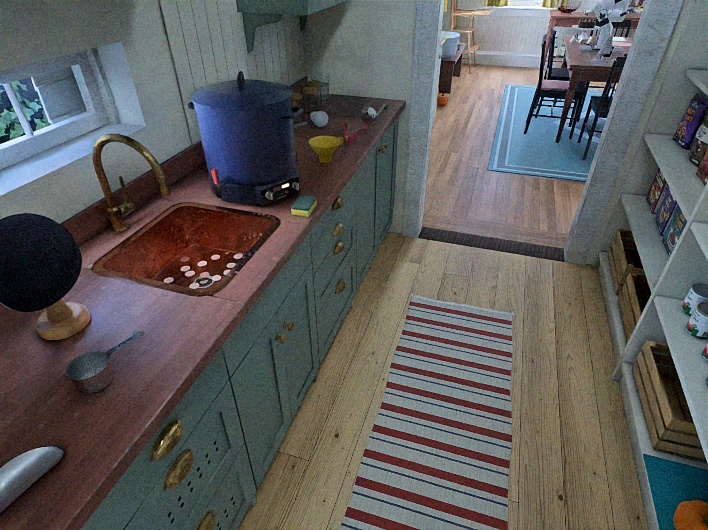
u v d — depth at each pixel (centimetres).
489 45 718.7
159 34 160.3
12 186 122.7
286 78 253.2
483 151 442.0
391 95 268.4
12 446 86.8
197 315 116.0
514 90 610.9
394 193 302.8
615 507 167.8
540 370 219.6
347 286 232.5
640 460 170.5
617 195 261.4
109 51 149.1
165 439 100.4
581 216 272.5
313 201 159.1
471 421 196.0
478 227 327.1
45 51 123.2
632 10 609.3
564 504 168.6
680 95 223.0
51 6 122.8
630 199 250.1
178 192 171.7
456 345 232.2
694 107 213.4
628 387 195.3
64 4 126.0
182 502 116.4
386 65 259.8
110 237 146.1
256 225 158.4
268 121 148.0
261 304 137.5
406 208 305.4
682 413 185.0
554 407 202.5
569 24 625.5
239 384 133.1
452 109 548.5
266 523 163.0
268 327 145.5
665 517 152.4
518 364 222.6
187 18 170.4
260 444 158.9
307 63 273.1
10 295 95.6
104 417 91.7
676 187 186.0
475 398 205.7
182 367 102.1
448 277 279.2
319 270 183.5
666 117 229.8
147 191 165.0
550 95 450.0
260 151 151.8
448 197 364.8
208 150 155.1
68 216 138.3
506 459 182.0
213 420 122.2
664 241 213.4
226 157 152.2
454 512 165.4
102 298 121.6
